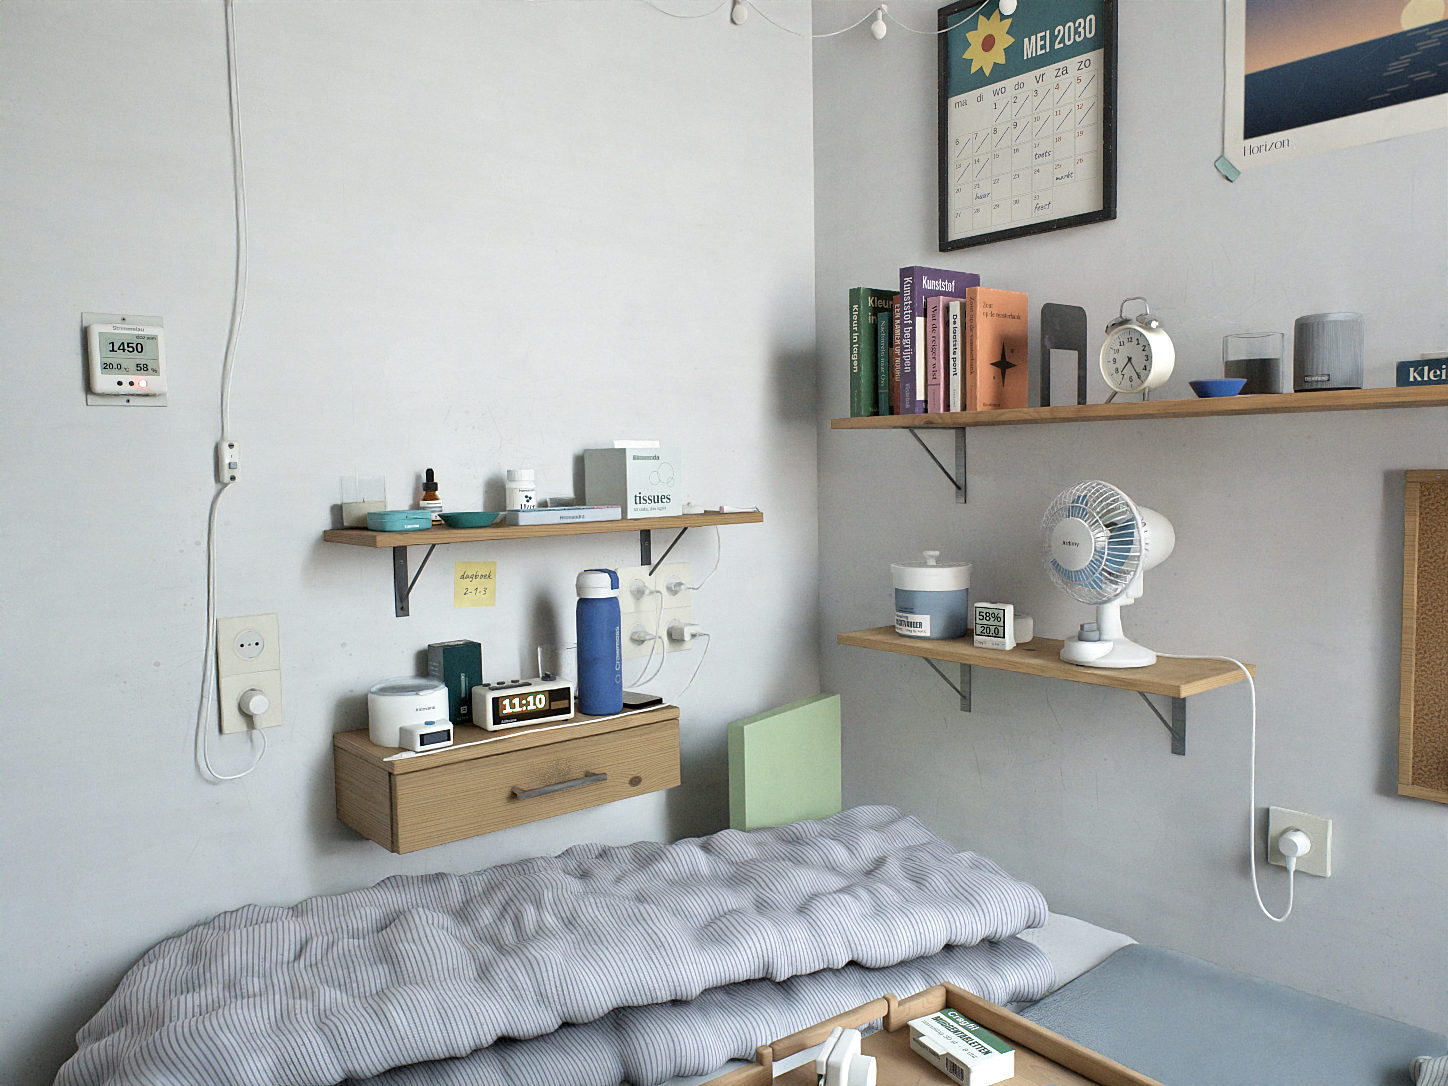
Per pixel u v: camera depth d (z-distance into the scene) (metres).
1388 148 1.500
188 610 1.596
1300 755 1.637
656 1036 1.362
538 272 1.929
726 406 2.208
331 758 1.737
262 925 1.484
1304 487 1.610
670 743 1.866
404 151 1.767
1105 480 1.853
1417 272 1.482
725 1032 1.397
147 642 1.564
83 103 1.485
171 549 1.578
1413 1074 1.318
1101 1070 0.959
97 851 1.536
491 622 1.902
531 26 1.899
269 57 1.632
